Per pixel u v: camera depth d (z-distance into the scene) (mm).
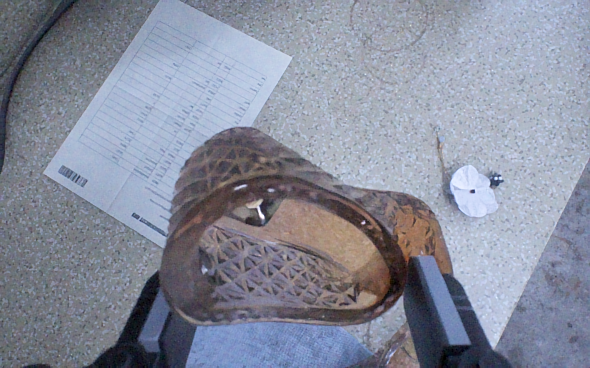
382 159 424
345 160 427
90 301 420
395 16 452
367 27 452
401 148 425
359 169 424
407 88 436
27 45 481
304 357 394
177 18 471
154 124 449
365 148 427
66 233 435
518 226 402
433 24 447
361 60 446
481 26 442
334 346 393
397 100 434
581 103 419
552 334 1206
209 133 443
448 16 447
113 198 438
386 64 443
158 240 425
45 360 413
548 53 431
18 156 456
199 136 443
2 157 436
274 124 440
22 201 446
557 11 439
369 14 455
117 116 455
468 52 438
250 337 401
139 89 459
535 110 421
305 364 392
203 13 470
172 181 436
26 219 441
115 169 443
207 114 447
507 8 444
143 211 432
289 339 397
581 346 1194
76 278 426
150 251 425
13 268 433
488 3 447
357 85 441
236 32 462
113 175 442
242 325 403
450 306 113
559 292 1225
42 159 453
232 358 398
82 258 429
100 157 447
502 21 442
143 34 471
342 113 436
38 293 426
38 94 468
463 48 439
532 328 1213
